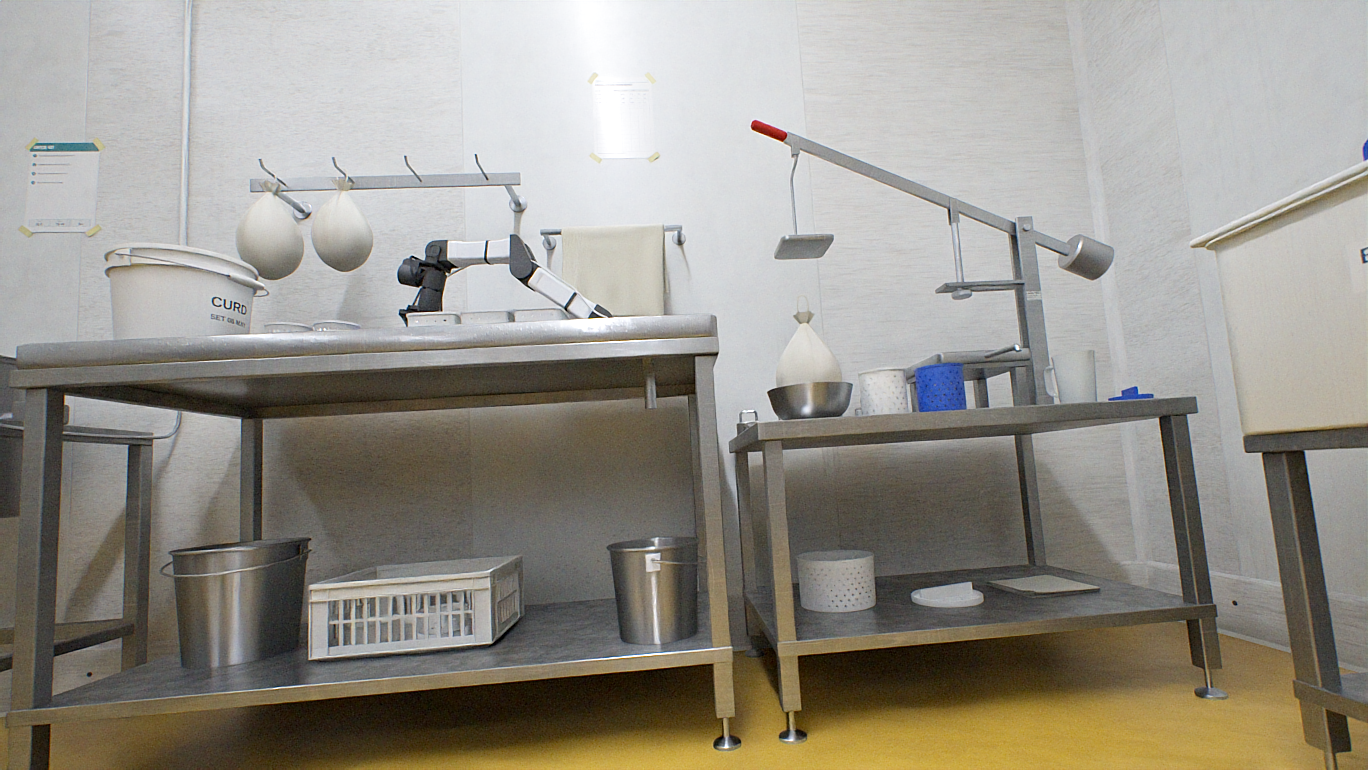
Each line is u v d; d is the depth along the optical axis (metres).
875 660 1.718
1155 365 1.972
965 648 1.773
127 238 1.920
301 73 2.016
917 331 2.083
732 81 2.127
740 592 1.948
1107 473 2.081
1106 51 2.107
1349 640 1.428
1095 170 2.184
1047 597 1.488
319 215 1.678
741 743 1.245
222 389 1.513
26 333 1.868
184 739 1.469
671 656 1.230
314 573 1.859
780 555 1.270
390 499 1.898
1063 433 2.084
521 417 1.954
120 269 1.284
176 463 1.862
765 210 2.087
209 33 2.006
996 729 1.232
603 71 2.095
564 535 1.926
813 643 1.254
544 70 2.079
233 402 1.710
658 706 1.479
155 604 1.817
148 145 1.954
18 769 1.126
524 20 2.093
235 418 1.780
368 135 2.011
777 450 1.293
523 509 1.925
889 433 1.351
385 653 1.350
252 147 1.978
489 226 2.010
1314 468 1.501
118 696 1.181
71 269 1.897
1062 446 2.079
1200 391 1.811
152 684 1.248
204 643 1.344
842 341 2.059
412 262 1.650
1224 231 1.021
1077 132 2.206
